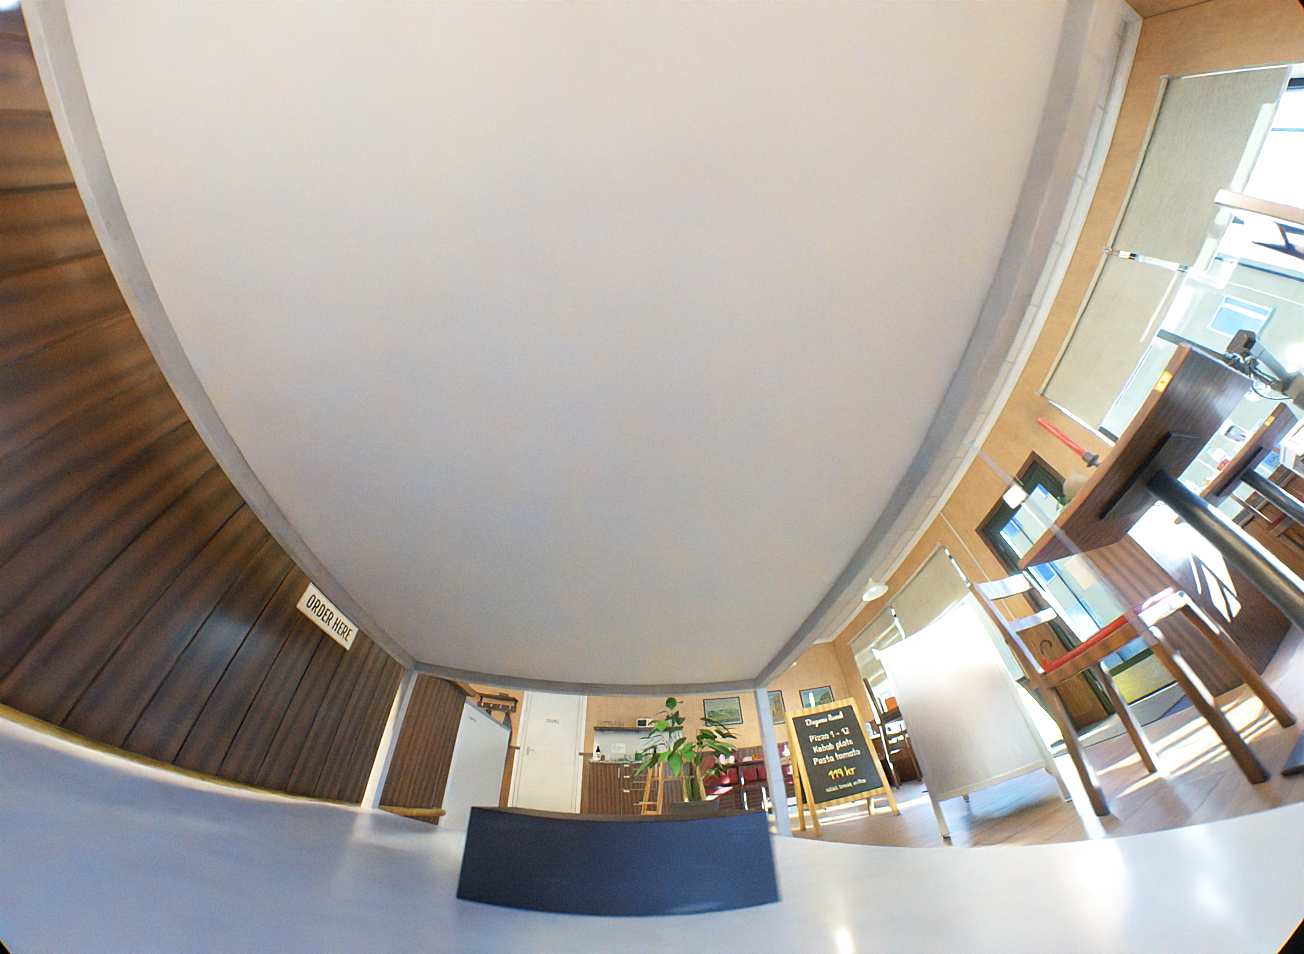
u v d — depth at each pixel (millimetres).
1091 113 140
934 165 228
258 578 603
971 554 2981
